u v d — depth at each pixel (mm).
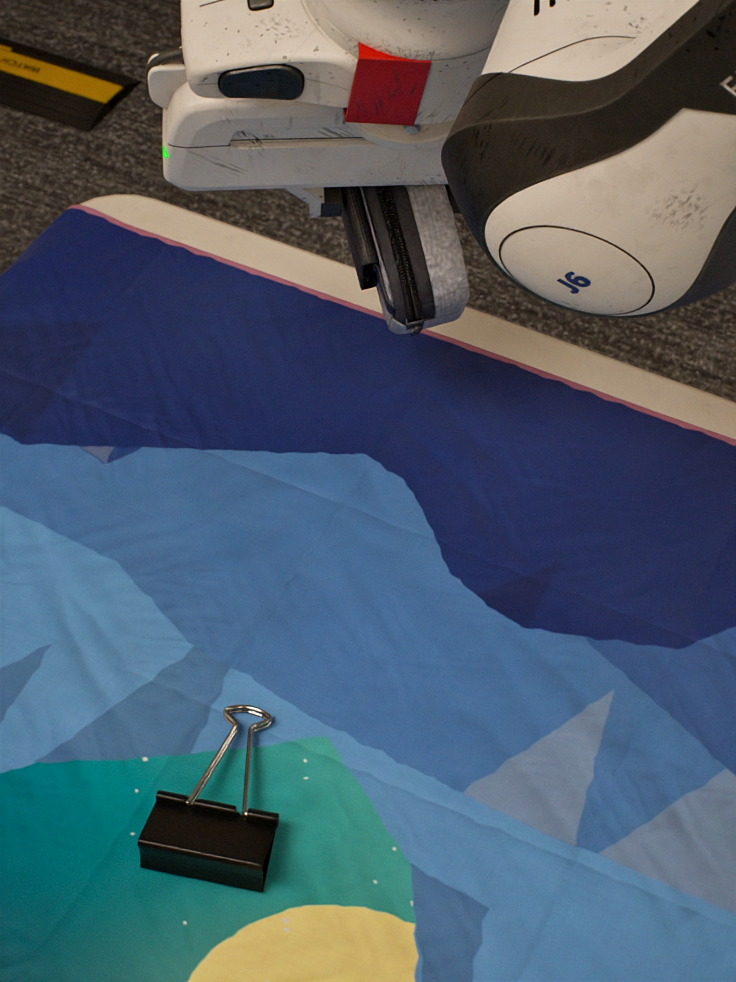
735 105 463
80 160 2242
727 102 463
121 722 777
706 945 714
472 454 898
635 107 479
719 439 913
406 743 777
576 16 522
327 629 818
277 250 1000
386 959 704
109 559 840
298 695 792
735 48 447
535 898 727
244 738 774
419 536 858
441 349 949
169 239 1001
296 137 726
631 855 742
